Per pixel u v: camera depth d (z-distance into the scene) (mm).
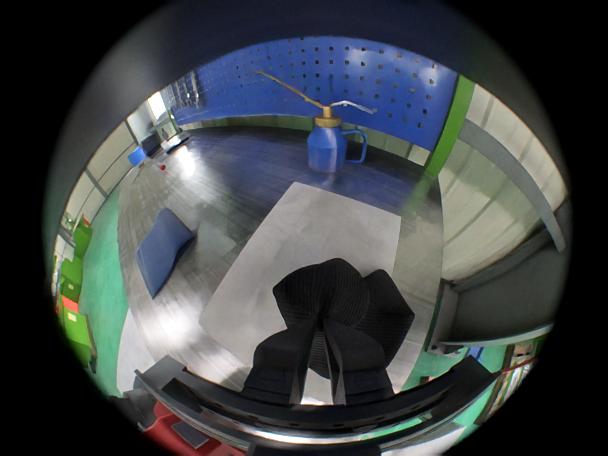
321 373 115
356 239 214
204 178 333
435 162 264
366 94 248
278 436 53
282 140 408
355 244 209
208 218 253
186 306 161
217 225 242
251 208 259
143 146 505
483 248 449
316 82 275
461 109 135
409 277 174
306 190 275
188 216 261
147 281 172
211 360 119
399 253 196
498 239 344
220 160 377
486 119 158
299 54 218
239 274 192
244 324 153
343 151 267
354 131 229
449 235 585
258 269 195
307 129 631
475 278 548
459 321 569
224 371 113
